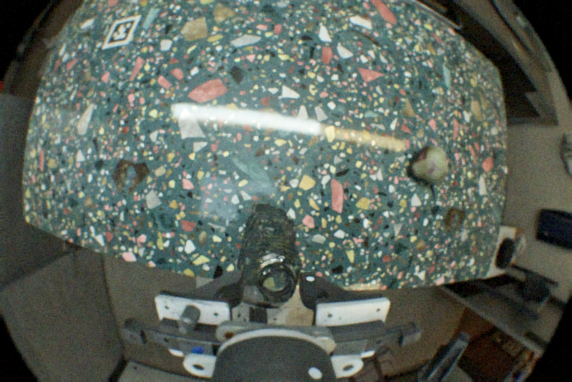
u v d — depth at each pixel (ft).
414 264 1.487
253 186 1.307
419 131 1.379
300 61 1.250
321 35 1.240
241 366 0.216
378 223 1.413
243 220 1.322
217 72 1.208
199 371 0.279
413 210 1.434
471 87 1.400
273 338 0.263
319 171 1.336
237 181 1.294
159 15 1.092
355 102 1.312
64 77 1.028
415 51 1.313
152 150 1.219
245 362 0.222
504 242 2.623
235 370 0.212
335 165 1.342
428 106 1.368
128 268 3.789
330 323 0.370
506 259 2.539
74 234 1.198
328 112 1.303
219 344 0.331
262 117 1.269
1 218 0.973
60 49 0.951
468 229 1.530
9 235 1.146
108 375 2.804
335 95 1.296
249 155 1.285
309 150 1.317
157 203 1.257
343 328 0.359
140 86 1.158
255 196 1.314
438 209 1.461
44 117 1.039
